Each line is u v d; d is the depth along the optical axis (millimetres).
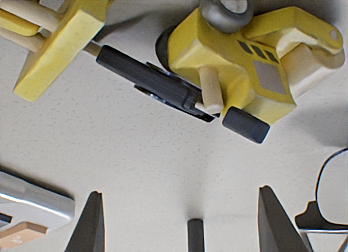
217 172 359
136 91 288
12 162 343
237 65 225
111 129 316
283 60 247
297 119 312
